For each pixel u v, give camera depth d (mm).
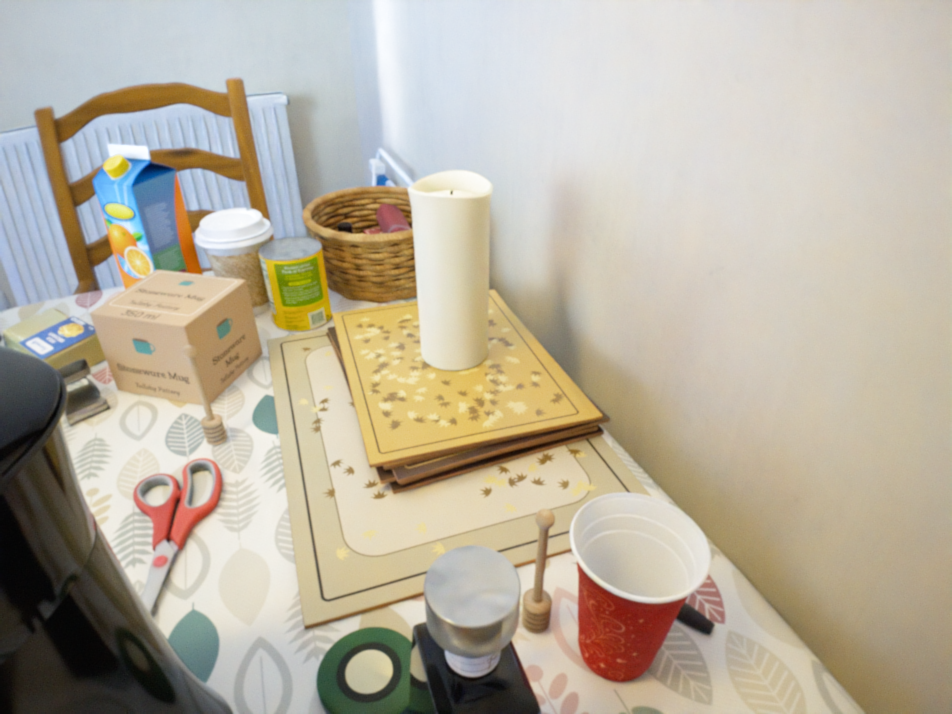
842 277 387
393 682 389
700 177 499
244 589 466
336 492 544
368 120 1786
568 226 730
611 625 360
